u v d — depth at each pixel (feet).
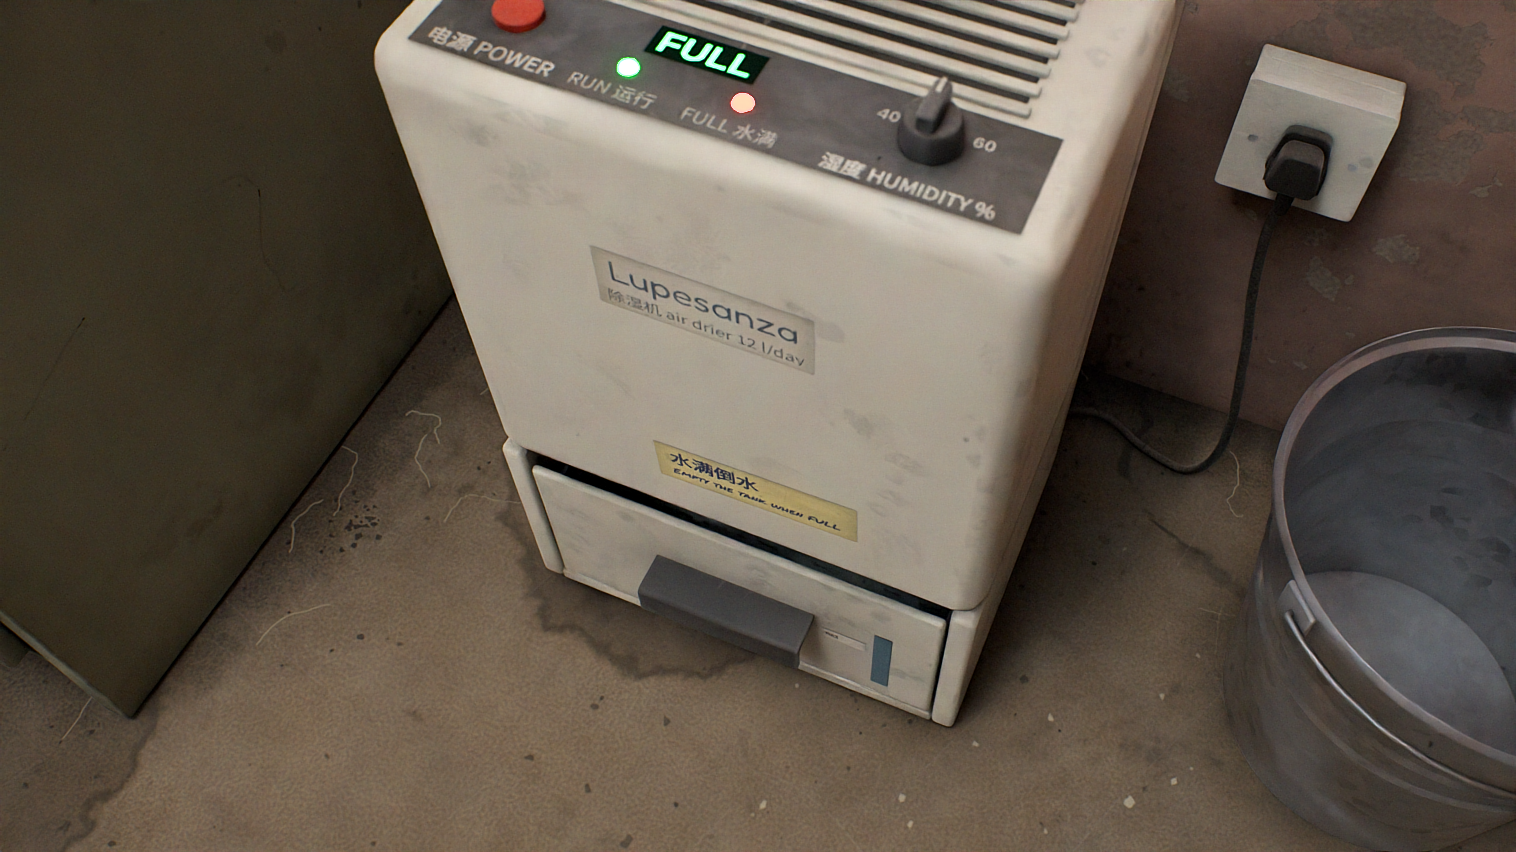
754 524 2.480
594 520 2.758
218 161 2.590
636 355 2.155
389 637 3.058
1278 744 2.755
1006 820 2.878
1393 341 2.617
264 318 2.885
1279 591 2.485
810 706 3.005
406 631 3.068
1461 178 2.646
